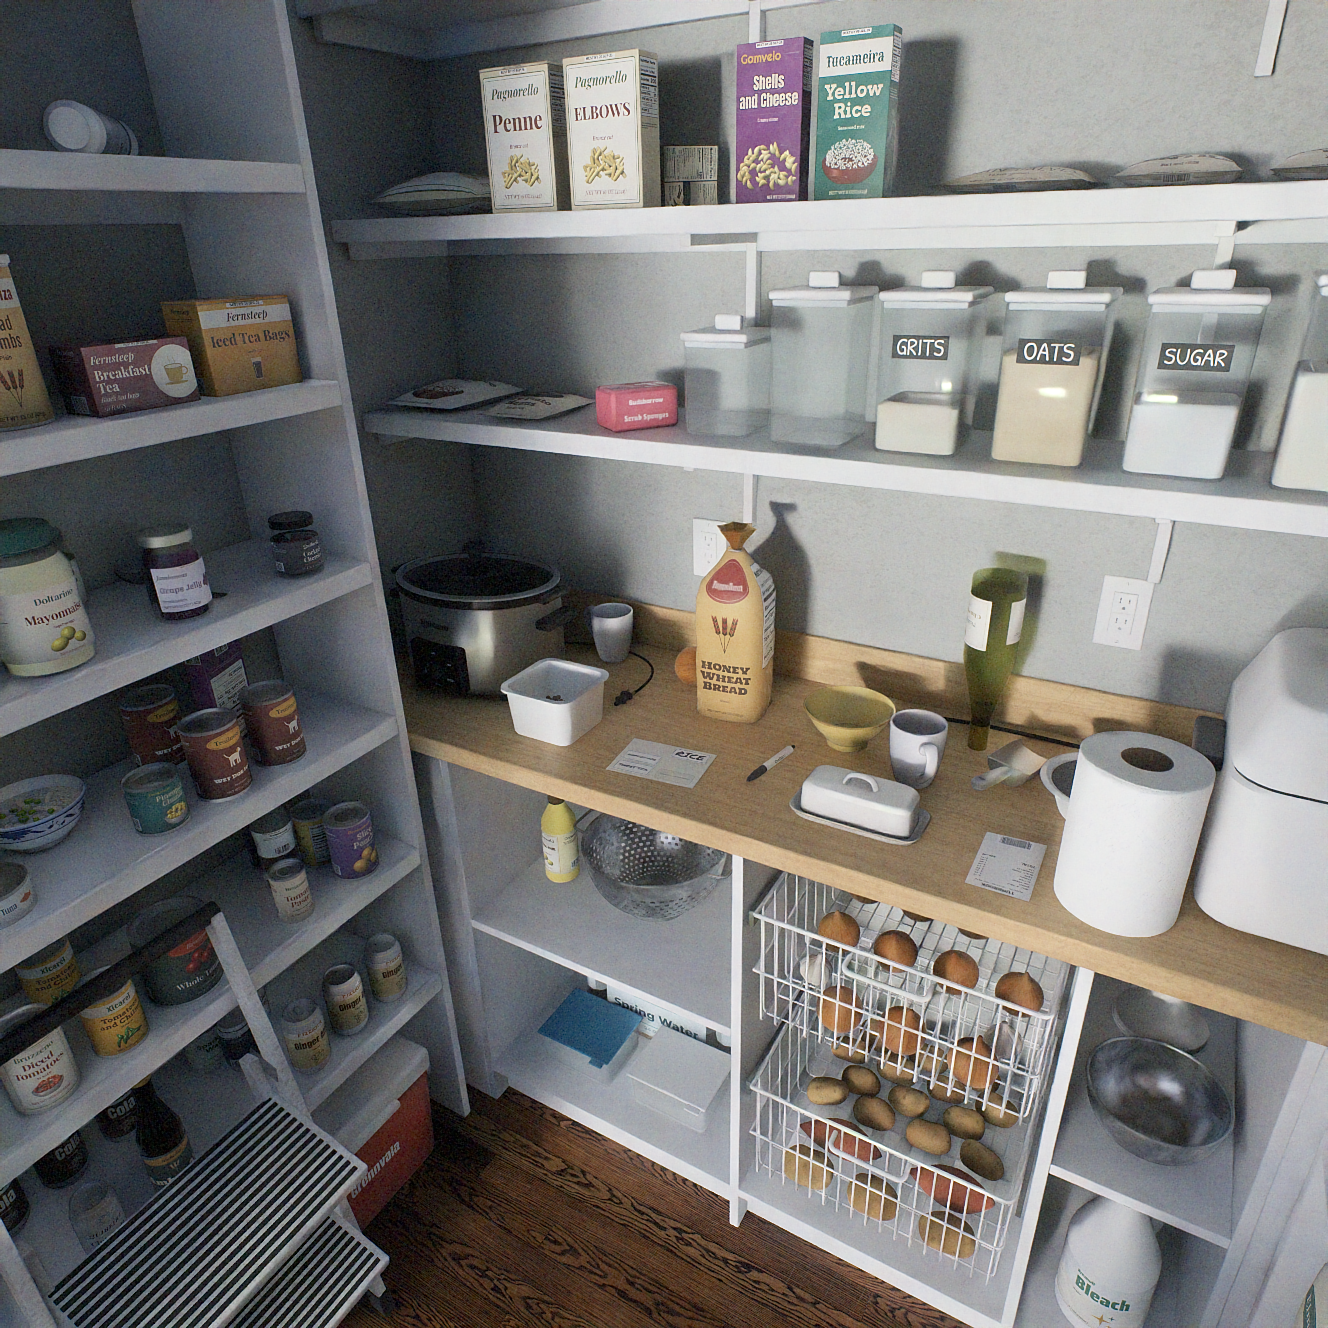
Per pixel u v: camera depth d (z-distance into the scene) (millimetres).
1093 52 1176
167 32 1213
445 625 1628
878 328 1441
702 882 1658
